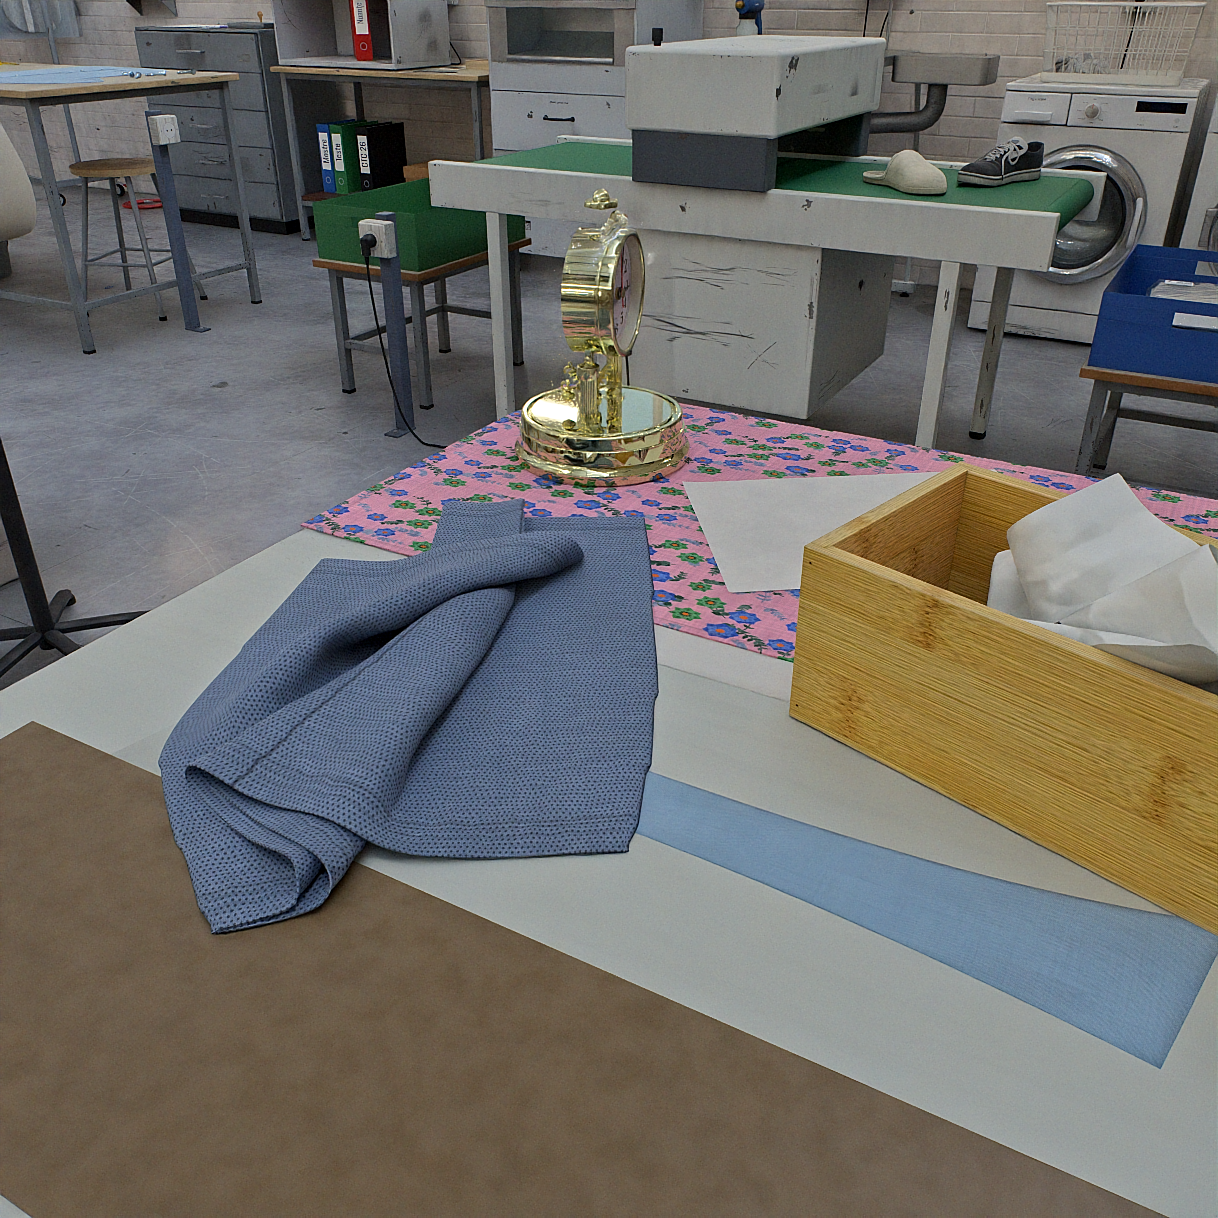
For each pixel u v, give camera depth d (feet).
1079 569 1.429
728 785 1.468
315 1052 1.089
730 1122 1.023
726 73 7.919
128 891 1.282
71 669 1.715
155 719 1.599
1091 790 1.282
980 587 1.730
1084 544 1.438
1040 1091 1.063
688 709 1.622
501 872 1.324
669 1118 1.026
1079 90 12.010
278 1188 0.966
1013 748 1.339
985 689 1.337
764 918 1.259
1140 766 1.225
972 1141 1.006
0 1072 1.069
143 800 1.425
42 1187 0.967
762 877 1.315
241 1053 1.088
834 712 1.533
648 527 2.151
